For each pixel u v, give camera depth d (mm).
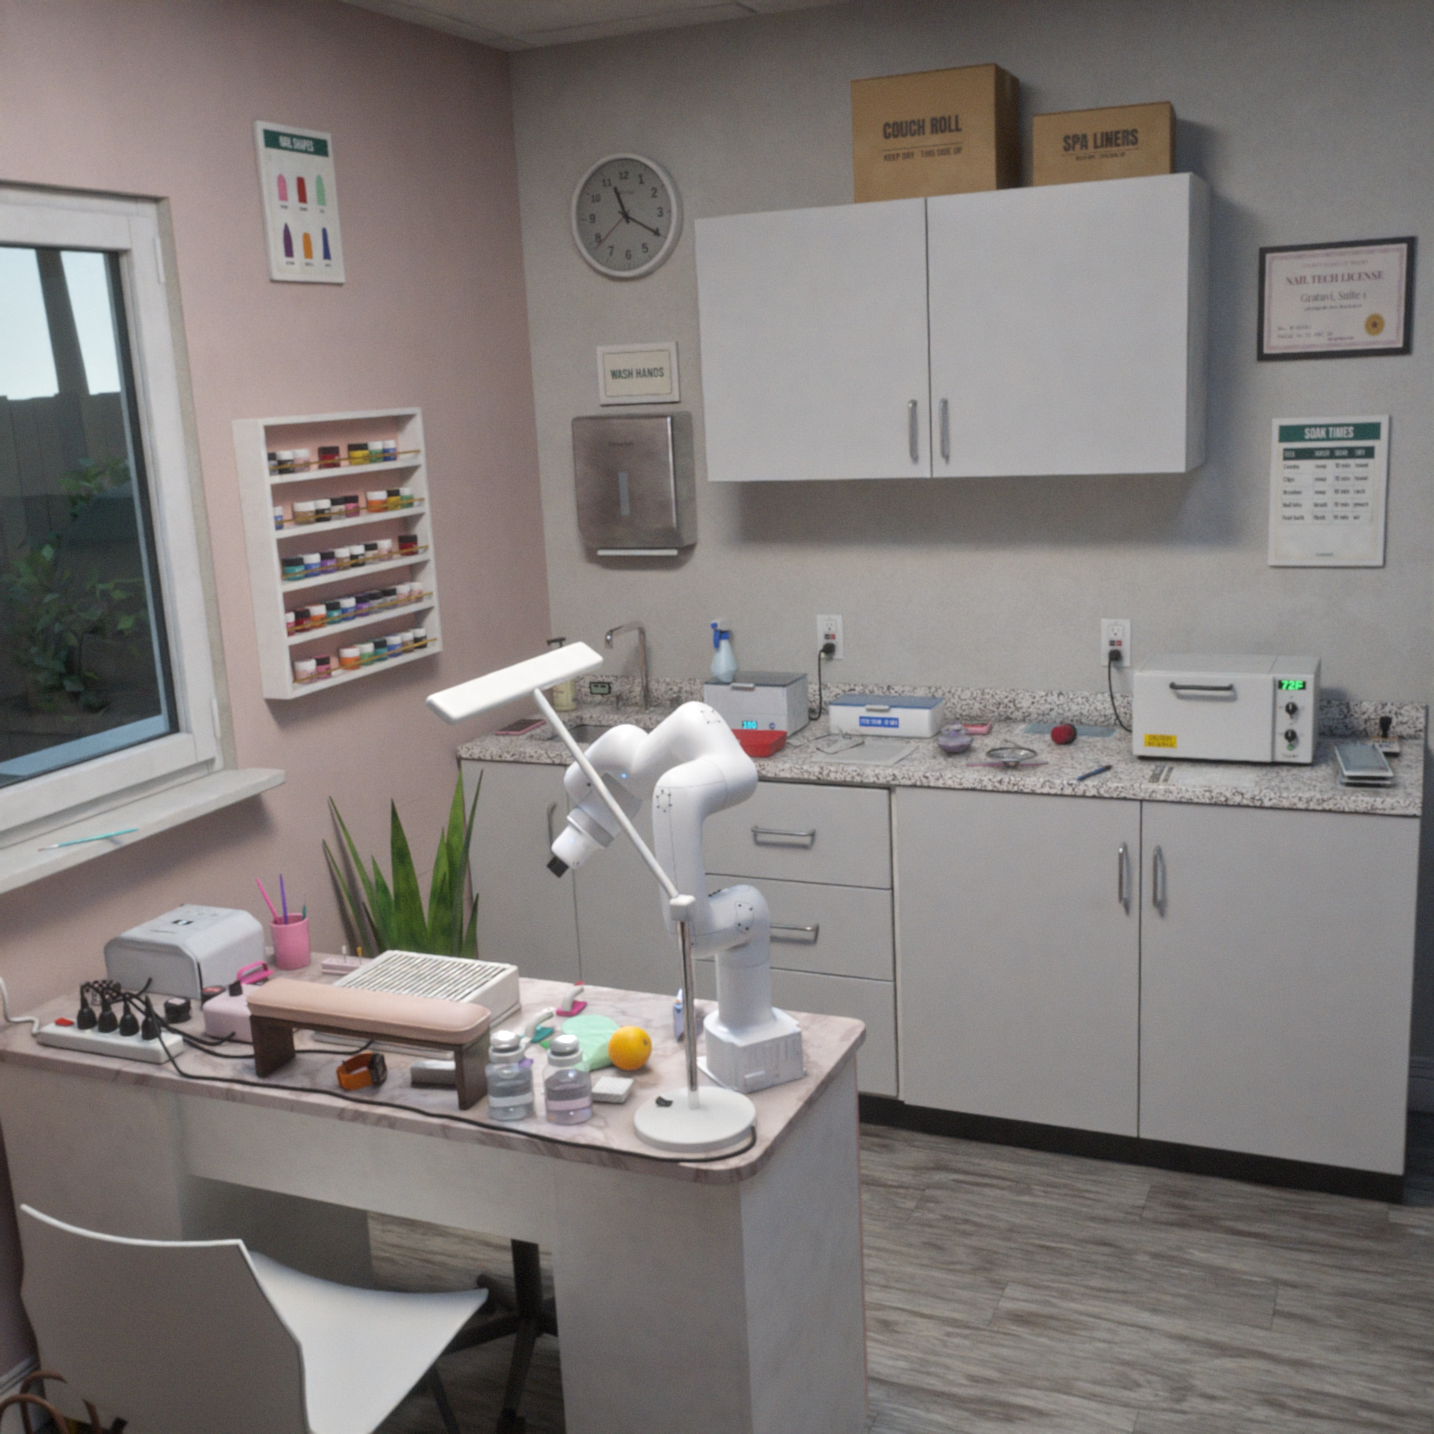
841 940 3647
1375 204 3353
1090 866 3371
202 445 3113
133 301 2966
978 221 3373
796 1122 2233
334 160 3445
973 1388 2811
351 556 3490
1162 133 3262
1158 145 3269
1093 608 3780
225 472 3176
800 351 3593
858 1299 2594
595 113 4004
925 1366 2879
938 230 3410
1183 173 3192
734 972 2303
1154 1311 3008
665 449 3989
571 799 3856
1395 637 3526
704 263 3638
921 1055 3631
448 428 3889
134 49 2907
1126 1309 3019
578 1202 2219
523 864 3955
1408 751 3437
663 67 3907
